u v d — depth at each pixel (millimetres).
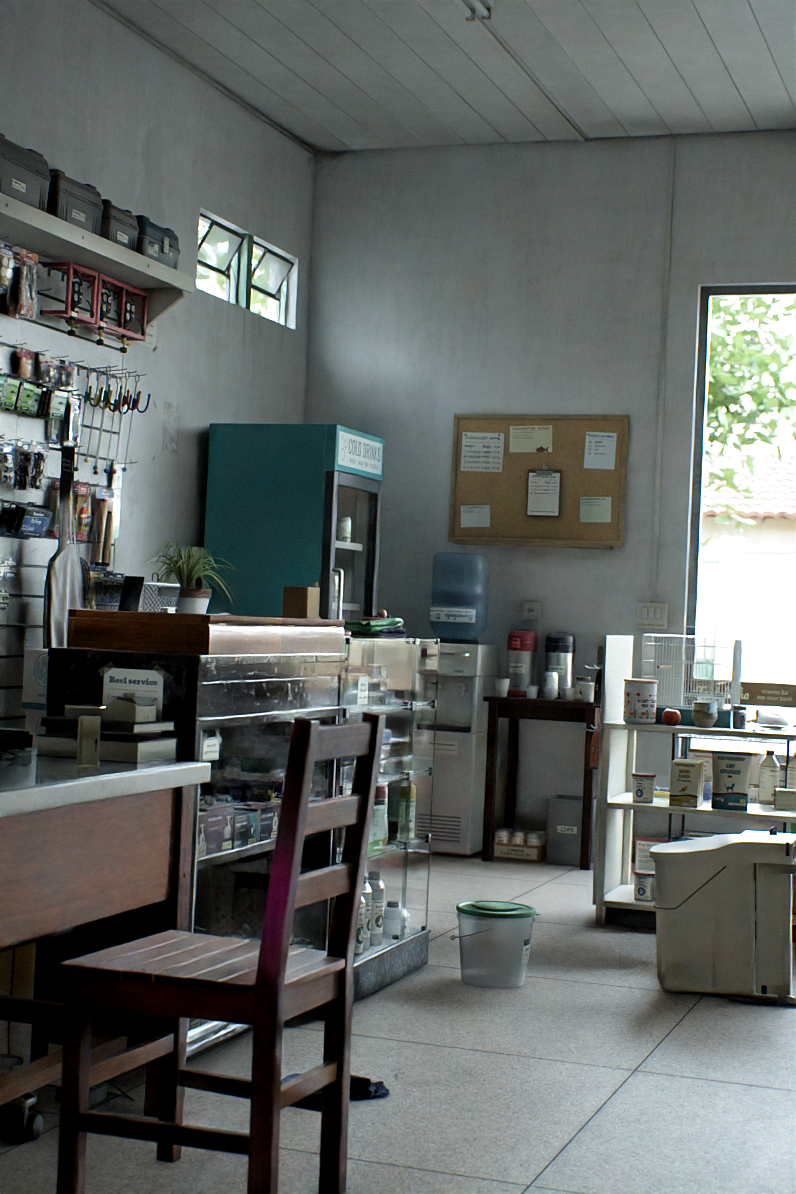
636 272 8437
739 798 6477
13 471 6288
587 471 8478
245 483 7741
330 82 7795
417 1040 4653
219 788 4953
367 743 3354
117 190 7076
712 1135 3899
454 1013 4990
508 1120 3945
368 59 7449
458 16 6867
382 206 8865
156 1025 3849
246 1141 3112
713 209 8325
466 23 6944
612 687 6717
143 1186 3387
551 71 7501
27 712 6208
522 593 8579
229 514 7763
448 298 8740
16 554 6436
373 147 8847
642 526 8396
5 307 6305
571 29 6959
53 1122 3777
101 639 4142
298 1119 3880
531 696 8148
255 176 8309
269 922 3101
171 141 7497
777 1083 4374
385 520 8818
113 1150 3602
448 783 8284
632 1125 3949
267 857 4900
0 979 4844
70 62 6699
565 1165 3636
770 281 8230
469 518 8662
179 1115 3550
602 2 6642
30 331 6468
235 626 4188
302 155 8825
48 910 3355
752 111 7948
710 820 8257
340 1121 3373
